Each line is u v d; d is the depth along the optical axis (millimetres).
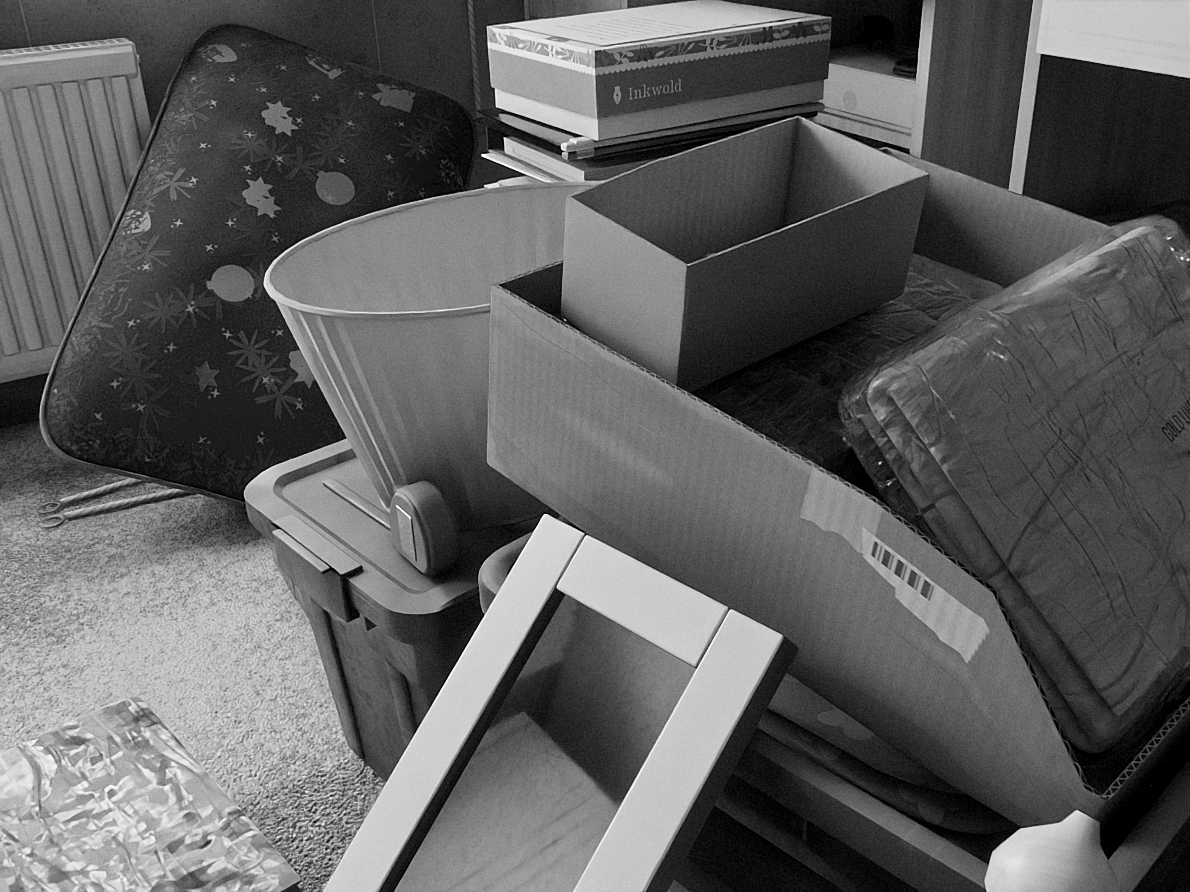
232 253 1616
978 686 558
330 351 895
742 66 1343
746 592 654
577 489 735
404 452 948
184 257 1592
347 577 945
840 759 681
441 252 1126
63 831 984
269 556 1550
